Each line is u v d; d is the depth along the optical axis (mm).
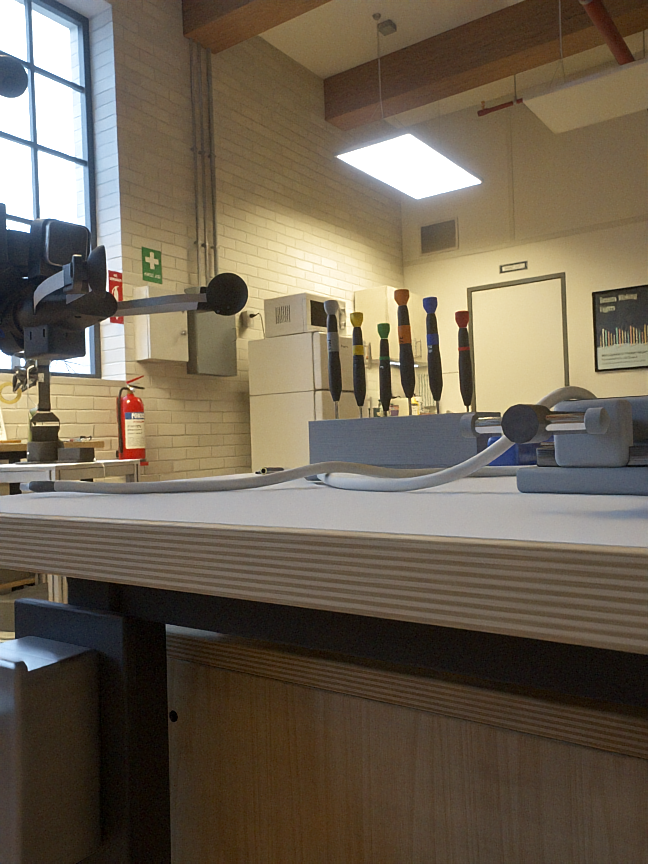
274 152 5383
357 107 5754
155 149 4432
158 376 4375
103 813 387
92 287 560
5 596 2626
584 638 182
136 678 408
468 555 199
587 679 255
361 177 6373
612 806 294
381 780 356
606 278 5865
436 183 5763
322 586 228
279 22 4542
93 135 4320
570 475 328
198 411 4636
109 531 288
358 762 363
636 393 5738
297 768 386
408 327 597
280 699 392
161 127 4480
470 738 329
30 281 727
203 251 4732
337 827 371
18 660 350
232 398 4902
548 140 6132
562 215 6065
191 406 4588
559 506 278
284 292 5414
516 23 5011
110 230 4239
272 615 337
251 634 344
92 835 379
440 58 5339
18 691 345
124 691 378
